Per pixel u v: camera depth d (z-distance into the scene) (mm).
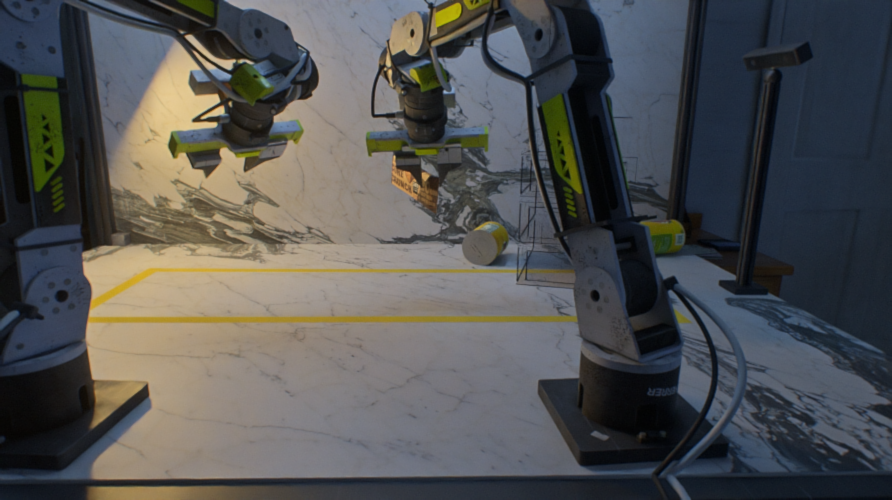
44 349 523
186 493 468
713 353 501
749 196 988
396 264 1187
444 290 1012
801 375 687
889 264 2312
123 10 1229
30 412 513
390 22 1251
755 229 991
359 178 1333
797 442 544
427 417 585
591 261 549
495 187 1347
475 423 574
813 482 489
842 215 2258
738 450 530
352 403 612
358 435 550
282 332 810
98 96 1269
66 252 532
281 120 1296
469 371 691
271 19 693
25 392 508
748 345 777
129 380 659
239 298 958
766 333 822
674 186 1331
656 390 521
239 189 1331
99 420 543
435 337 797
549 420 581
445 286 1036
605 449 503
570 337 801
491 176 1341
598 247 540
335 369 693
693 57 1260
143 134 1294
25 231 547
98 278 1067
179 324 837
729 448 534
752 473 498
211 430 557
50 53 499
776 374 689
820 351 759
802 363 721
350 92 1285
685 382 667
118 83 1266
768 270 1659
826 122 2159
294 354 736
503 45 1269
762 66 949
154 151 1304
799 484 486
